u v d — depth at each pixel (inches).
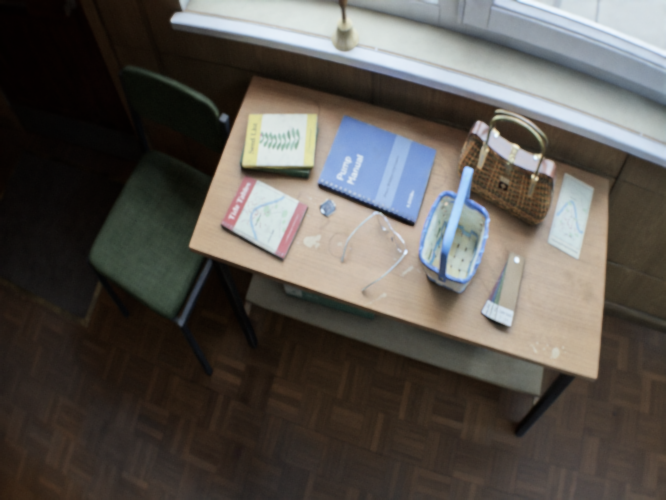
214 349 87.84
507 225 61.00
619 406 80.77
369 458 80.54
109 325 89.99
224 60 72.09
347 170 63.94
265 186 63.74
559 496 76.43
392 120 66.86
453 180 63.42
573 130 58.66
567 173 63.21
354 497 78.48
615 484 76.21
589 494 76.07
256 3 66.56
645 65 55.00
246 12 66.05
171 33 70.86
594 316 56.46
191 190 77.64
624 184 64.07
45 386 86.13
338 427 82.50
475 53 62.02
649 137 57.05
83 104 92.47
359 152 64.78
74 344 88.89
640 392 81.28
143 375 86.55
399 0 62.67
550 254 59.44
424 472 79.33
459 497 77.61
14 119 103.50
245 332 82.44
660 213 65.16
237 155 66.01
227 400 84.66
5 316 91.29
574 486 76.77
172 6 66.77
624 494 75.45
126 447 82.13
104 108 91.33
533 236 60.35
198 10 66.80
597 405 81.16
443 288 58.61
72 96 91.54
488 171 59.11
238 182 64.59
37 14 75.22
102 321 90.31
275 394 84.78
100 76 83.36
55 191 100.69
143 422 83.63
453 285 56.06
